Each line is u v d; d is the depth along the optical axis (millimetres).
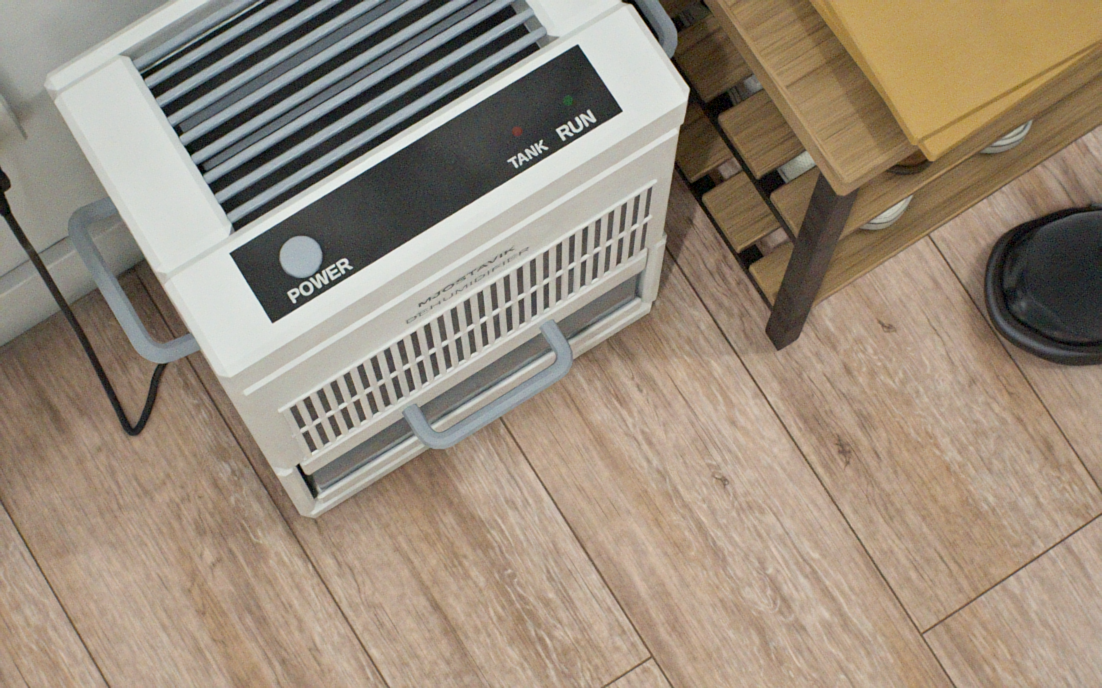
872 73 1390
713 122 1649
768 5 1429
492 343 1628
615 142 1377
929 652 1799
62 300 1697
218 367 1347
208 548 1824
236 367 1346
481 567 1819
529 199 1378
